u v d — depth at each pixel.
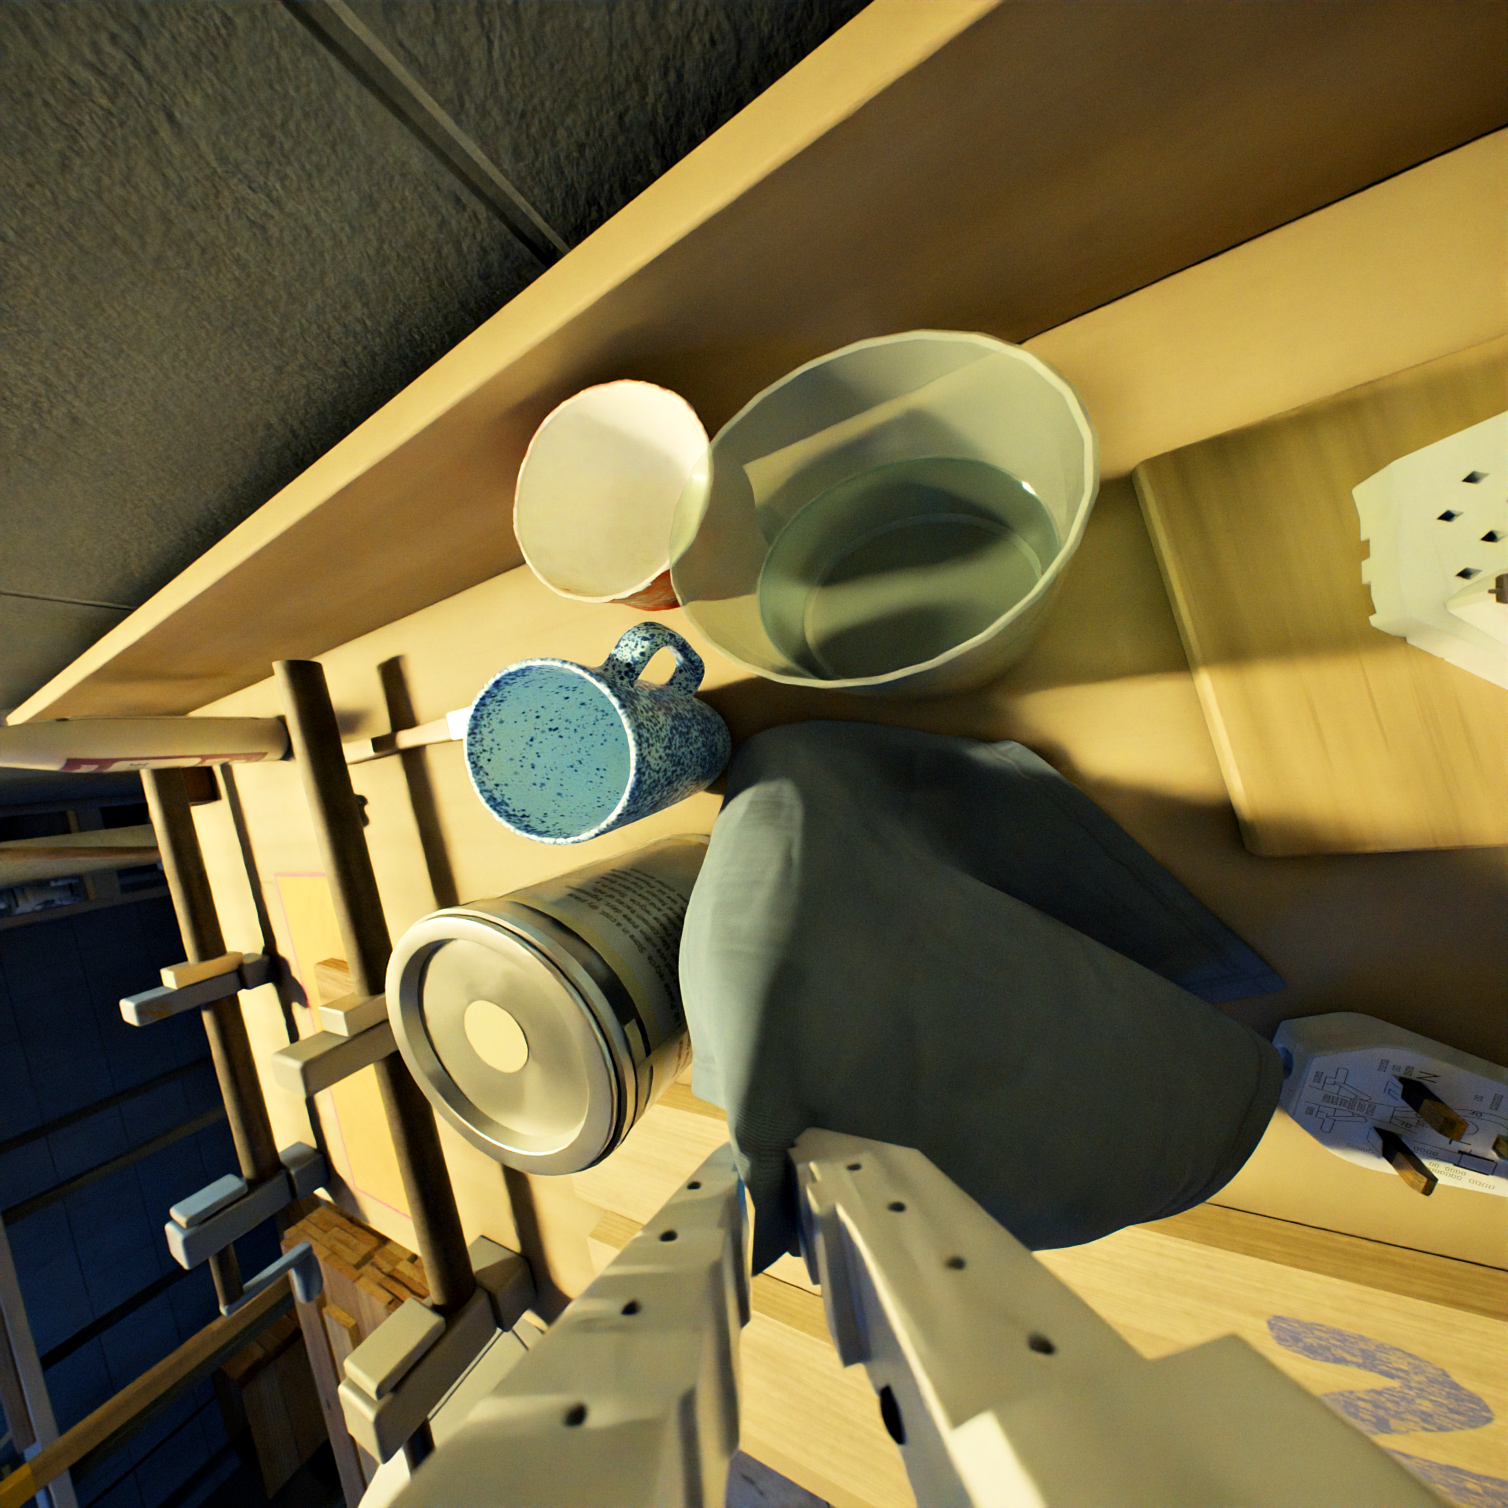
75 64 0.100
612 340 0.152
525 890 0.178
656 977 0.158
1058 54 0.100
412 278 0.150
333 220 0.133
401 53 0.105
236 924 0.569
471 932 0.153
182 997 0.474
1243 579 0.150
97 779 1.199
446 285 0.154
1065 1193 0.089
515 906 0.163
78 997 2.326
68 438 0.192
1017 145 0.115
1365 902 0.154
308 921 0.482
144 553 0.276
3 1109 2.112
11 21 0.094
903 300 0.152
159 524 0.252
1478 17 0.103
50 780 1.108
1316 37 0.103
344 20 0.100
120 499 0.230
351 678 0.398
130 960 2.477
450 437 0.184
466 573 0.299
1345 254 0.140
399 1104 0.347
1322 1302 0.155
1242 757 0.155
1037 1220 0.088
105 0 0.093
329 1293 1.336
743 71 0.115
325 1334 1.331
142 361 0.165
